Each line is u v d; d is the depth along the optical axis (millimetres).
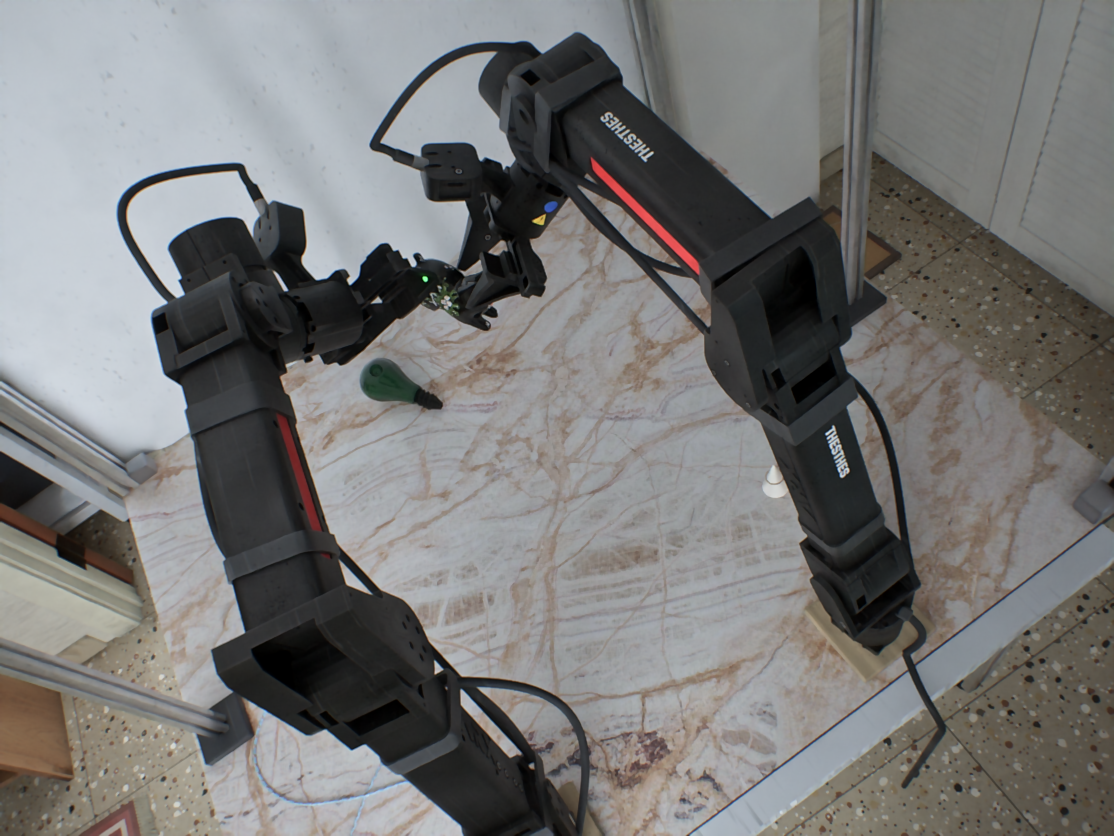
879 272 1961
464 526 987
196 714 874
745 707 798
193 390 521
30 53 780
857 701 774
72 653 1961
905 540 747
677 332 1049
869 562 677
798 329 540
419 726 538
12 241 891
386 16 937
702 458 948
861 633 727
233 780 899
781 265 500
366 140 1023
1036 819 1336
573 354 1076
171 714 840
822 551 692
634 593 887
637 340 1060
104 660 1990
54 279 943
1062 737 1385
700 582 874
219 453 500
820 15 1770
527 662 880
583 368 1060
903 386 927
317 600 448
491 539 968
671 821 764
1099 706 1393
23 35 768
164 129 897
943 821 1370
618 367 1046
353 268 1142
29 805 1842
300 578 460
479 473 1020
